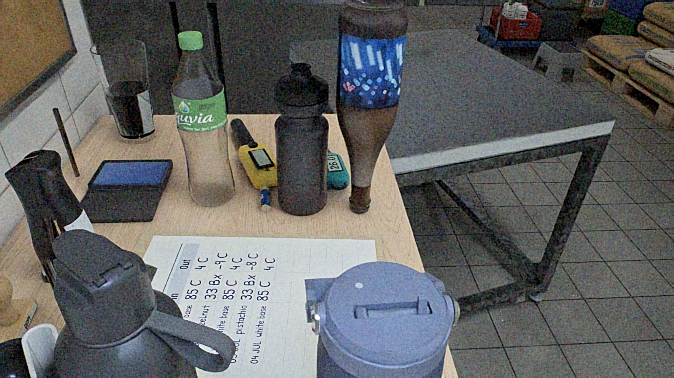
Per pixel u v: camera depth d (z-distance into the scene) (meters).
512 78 1.588
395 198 0.725
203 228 0.651
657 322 1.748
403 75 1.577
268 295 0.549
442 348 0.256
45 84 0.729
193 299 0.540
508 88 1.515
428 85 1.512
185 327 0.267
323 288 0.331
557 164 2.664
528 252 2.043
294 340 0.499
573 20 3.959
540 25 3.961
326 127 0.623
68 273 0.240
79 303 0.240
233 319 0.519
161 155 0.805
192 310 0.527
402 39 0.534
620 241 2.126
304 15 2.104
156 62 2.136
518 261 1.844
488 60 1.728
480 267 1.956
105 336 0.249
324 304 0.270
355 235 0.650
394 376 0.247
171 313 0.286
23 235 0.626
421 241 2.079
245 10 2.072
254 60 2.203
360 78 0.544
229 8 2.062
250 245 0.619
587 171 1.458
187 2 1.989
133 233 0.637
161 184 0.709
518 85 1.539
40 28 0.692
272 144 0.849
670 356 1.627
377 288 0.280
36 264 0.583
